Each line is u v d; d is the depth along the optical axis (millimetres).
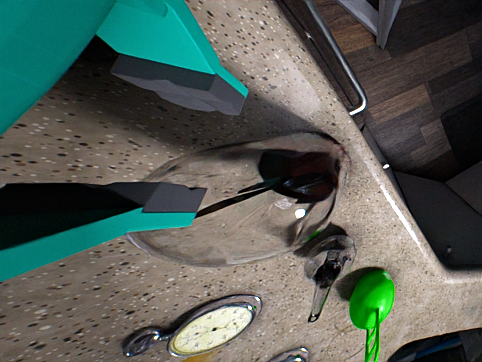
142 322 201
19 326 181
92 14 51
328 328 274
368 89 997
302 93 190
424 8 1005
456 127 1250
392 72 1020
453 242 509
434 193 905
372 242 264
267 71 178
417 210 633
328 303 264
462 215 742
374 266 276
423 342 671
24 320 181
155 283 195
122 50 76
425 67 1081
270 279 227
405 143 1155
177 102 87
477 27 1140
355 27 913
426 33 1037
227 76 87
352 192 234
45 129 157
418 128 1162
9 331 181
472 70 1200
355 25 911
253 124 184
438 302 352
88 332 193
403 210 274
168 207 70
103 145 164
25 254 52
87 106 158
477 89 1250
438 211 692
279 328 248
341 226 241
